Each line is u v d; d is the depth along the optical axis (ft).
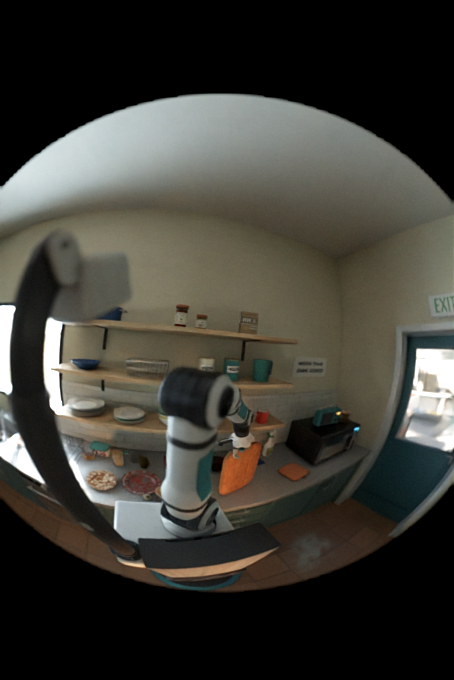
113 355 3.350
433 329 1.897
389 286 3.234
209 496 0.767
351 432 3.232
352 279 4.654
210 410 0.697
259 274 4.292
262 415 3.401
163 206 3.473
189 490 0.667
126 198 2.843
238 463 2.252
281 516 2.275
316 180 1.915
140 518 0.704
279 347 4.396
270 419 3.659
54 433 0.286
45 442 0.237
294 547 1.172
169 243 3.678
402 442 2.326
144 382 2.666
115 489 1.713
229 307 4.055
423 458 1.238
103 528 0.217
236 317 4.096
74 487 0.254
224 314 4.020
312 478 2.433
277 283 4.432
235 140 1.144
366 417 3.610
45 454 0.219
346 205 2.378
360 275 4.283
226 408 0.816
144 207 3.405
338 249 4.549
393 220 1.946
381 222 2.319
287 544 1.393
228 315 4.045
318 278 4.895
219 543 0.400
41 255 0.231
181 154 1.559
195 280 3.850
